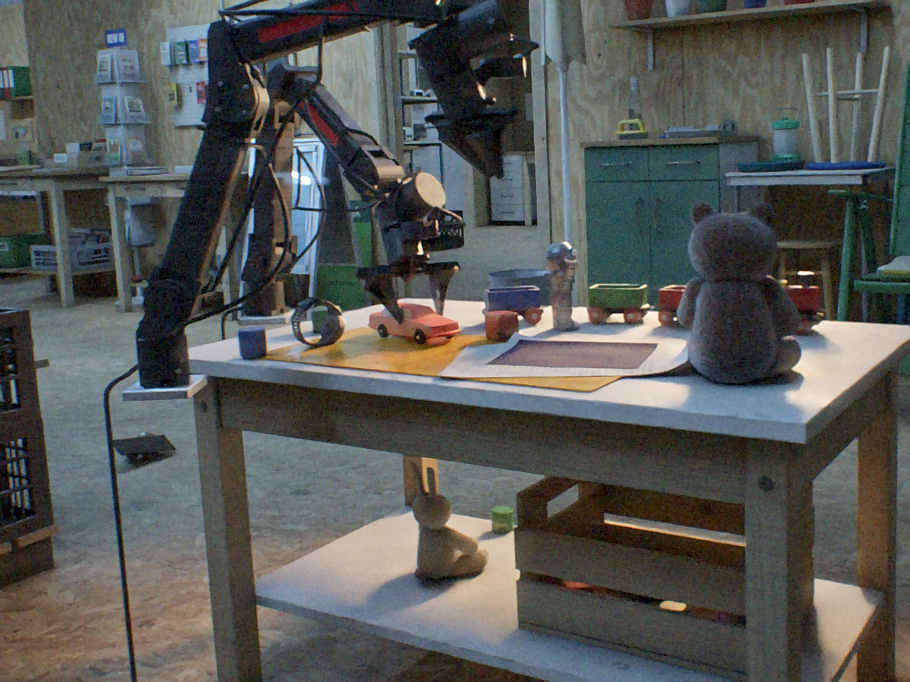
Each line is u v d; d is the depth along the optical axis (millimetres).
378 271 1587
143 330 1275
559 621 1485
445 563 1692
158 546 2332
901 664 1700
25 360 2142
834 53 3870
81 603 2046
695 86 4577
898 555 2138
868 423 1476
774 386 1248
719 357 1235
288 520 2468
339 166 5313
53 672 1774
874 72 4190
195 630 1912
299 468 2871
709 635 1367
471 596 1638
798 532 1180
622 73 4742
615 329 1664
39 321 5685
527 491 1514
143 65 6316
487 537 1883
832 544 2208
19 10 10531
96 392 3899
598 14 4760
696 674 1375
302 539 2343
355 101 5538
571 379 1310
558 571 1473
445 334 1570
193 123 6140
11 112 10836
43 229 6891
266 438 3186
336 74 5577
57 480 2840
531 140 11648
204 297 1331
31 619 1982
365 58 5464
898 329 1580
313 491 2672
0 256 6586
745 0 4254
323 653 1807
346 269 5689
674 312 1679
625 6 4688
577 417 1226
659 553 1392
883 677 1628
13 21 10604
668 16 4442
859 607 1553
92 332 5260
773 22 4364
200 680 1729
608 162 4312
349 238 5470
